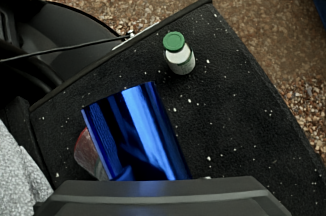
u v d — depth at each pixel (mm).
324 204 255
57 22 513
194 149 307
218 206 103
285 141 286
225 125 306
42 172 341
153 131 166
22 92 387
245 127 300
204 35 339
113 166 167
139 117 164
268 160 286
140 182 129
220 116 310
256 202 106
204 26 343
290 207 266
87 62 470
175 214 98
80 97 354
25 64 366
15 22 481
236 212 96
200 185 123
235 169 291
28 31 512
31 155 350
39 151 362
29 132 363
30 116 366
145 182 129
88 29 498
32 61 376
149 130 165
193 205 106
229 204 105
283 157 282
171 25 353
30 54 308
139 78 343
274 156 285
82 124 344
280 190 274
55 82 406
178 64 300
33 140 362
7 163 280
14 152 298
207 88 321
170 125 180
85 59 473
